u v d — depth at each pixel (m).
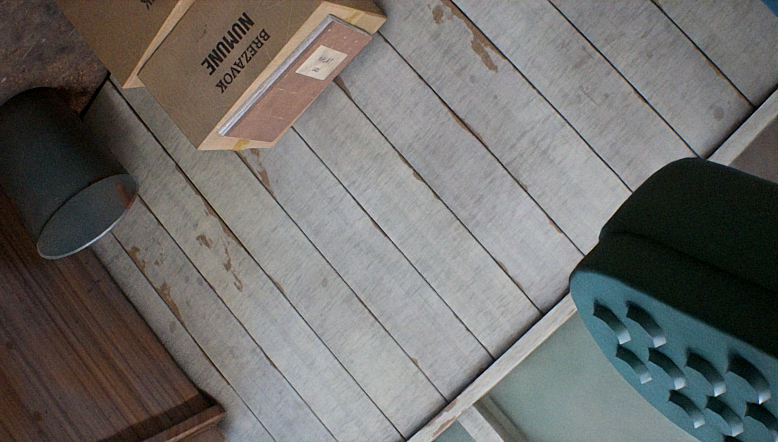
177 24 1.868
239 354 2.315
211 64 1.844
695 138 1.763
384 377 2.143
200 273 2.334
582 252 1.898
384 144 2.056
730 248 0.055
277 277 2.231
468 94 1.954
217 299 2.319
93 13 1.930
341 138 2.100
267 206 2.213
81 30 1.954
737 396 0.057
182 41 1.865
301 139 2.146
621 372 0.071
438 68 1.975
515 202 1.944
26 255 2.308
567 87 1.860
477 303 2.015
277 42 1.788
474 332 2.028
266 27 1.794
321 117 2.114
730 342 0.052
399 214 2.065
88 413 2.108
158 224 2.368
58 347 2.181
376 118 2.055
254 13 1.802
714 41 1.718
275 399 2.288
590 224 1.881
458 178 1.992
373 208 2.091
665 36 1.758
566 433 2.079
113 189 2.314
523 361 2.100
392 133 2.043
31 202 2.099
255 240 2.243
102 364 2.233
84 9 1.941
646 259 0.059
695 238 0.057
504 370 1.993
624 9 1.785
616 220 0.063
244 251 2.261
